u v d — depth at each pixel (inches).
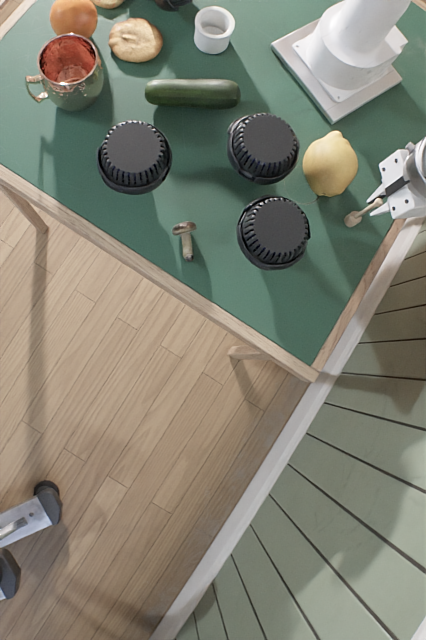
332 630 26.71
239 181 28.93
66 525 51.97
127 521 53.01
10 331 52.56
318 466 43.12
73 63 26.97
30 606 50.60
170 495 53.92
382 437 35.91
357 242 29.78
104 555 52.34
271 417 56.20
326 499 38.01
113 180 24.61
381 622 23.62
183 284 28.06
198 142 28.74
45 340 53.08
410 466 30.34
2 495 51.15
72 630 51.08
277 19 30.14
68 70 27.30
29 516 48.47
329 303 29.23
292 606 32.34
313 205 29.52
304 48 29.44
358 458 37.47
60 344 53.30
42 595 50.92
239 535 49.47
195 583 50.81
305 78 29.49
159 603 52.80
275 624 32.69
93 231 27.50
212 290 28.25
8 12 54.78
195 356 55.40
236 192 28.86
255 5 30.00
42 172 27.26
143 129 23.94
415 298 45.10
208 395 55.32
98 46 28.24
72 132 27.67
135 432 53.85
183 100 27.48
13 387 52.20
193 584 51.16
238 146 25.92
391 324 46.92
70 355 53.38
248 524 49.50
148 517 53.38
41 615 50.70
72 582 51.56
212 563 50.12
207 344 55.69
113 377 53.91
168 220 28.15
